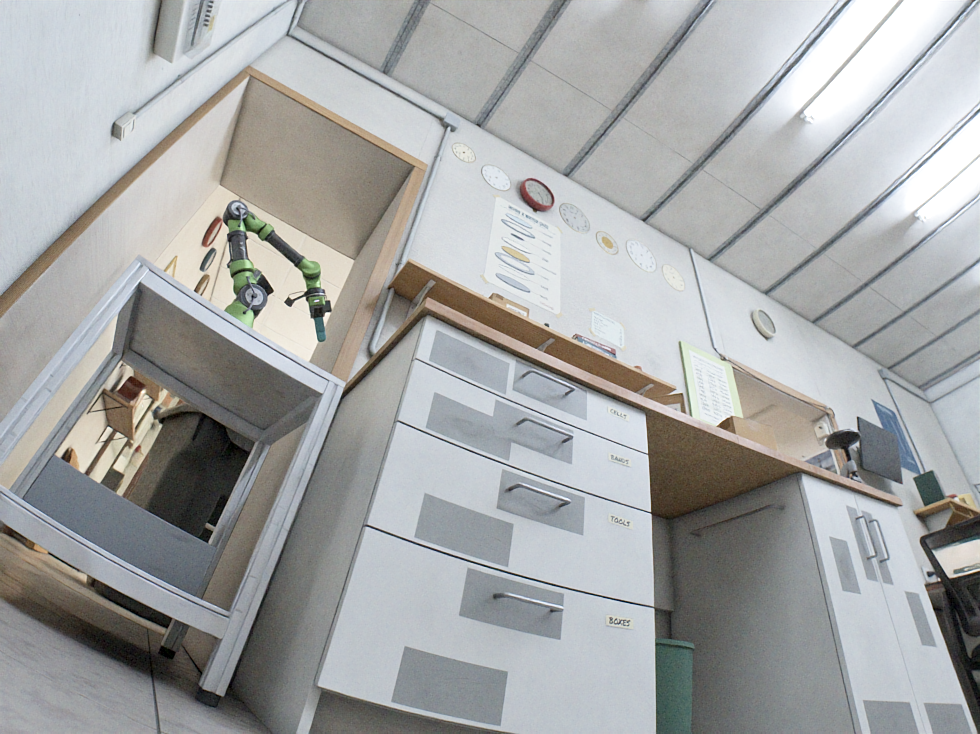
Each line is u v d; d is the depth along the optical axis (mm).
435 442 884
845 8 2103
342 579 659
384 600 632
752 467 1224
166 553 718
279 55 2685
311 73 2695
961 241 2533
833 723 677
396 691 532
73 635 568
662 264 2862
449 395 976
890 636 828
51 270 1347
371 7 2808
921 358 3156
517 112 2939
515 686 582
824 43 2231
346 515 823
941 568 1415
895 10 2015
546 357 1140
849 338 3230
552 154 3031
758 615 1013
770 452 1186
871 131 2381
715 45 2420
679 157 2819
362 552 679
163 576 687
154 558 701
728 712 885
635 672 644
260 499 1441
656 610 1268
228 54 2145
